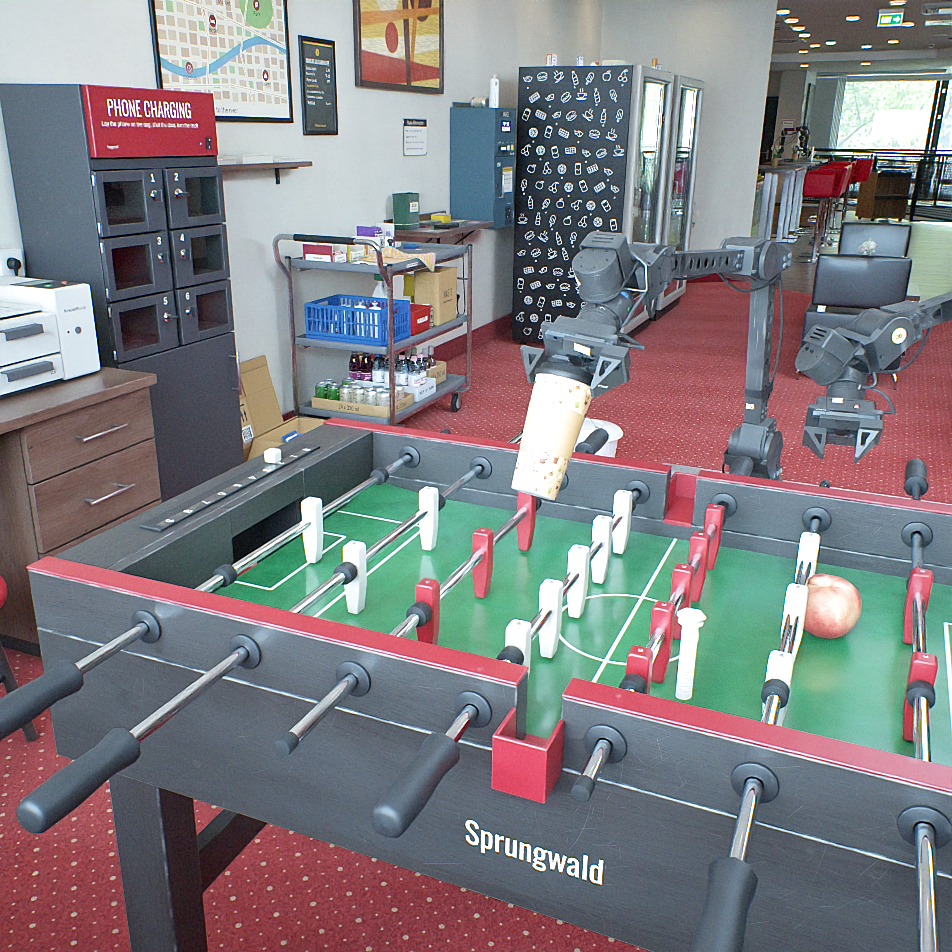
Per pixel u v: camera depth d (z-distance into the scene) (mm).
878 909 899
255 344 4351
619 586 1458
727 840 941
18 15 2987
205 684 1046
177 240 3274
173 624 1156
